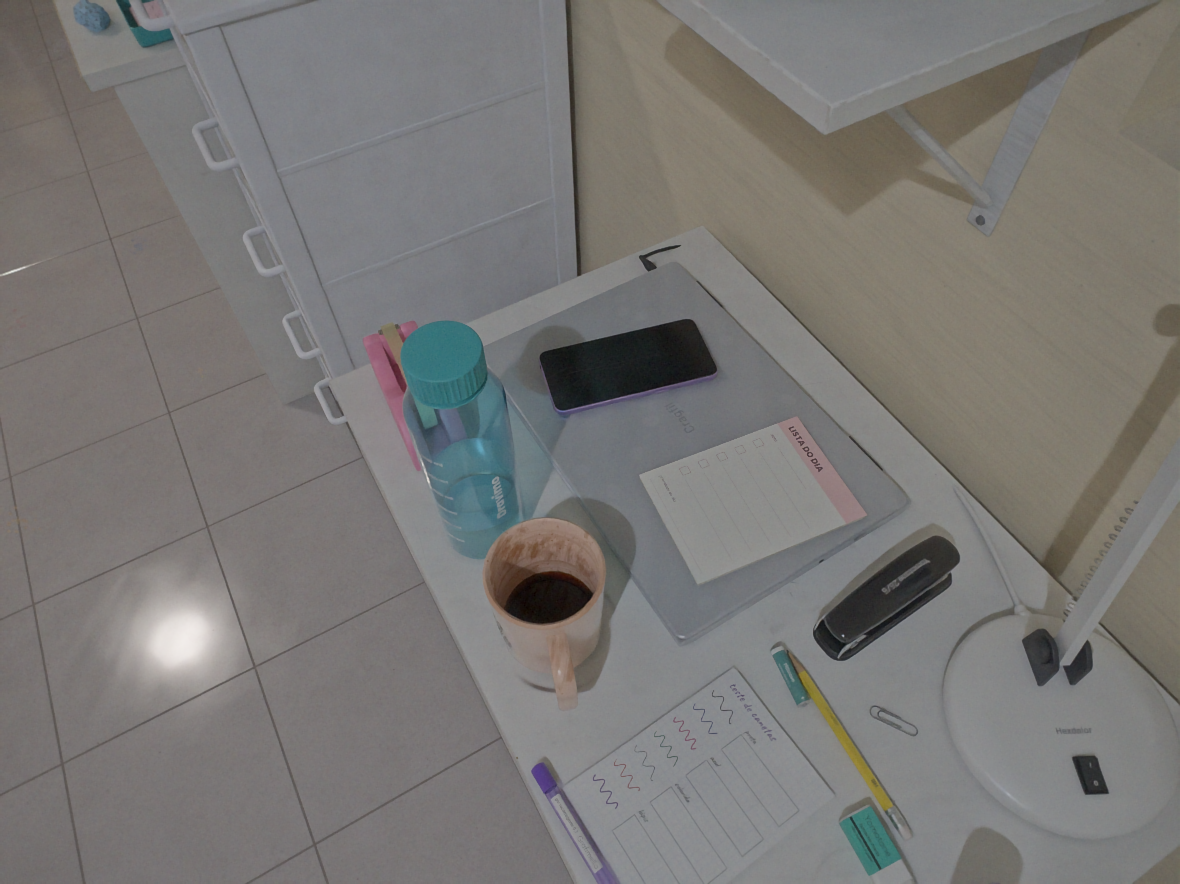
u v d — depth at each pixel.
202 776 1.288
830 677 0.591
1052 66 0.490
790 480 0.659
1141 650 0.626
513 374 0.736
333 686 1.366
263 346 1.577
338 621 1.433
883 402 0.781
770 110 0.746
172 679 1.379
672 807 0.540
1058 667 0.540
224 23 0.800
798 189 0.758
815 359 0.764
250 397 1.729
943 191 0.608
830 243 0.750
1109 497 0.592
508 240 1.202
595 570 0.569
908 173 0.631
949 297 0.648
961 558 0.643
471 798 1.259
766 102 0.746
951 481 0.684
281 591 1.468
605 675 0.596
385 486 0.694
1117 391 0.549
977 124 0.557
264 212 0.968
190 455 1.646
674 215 0.990
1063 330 0.566
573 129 1.144
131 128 2.302
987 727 0.547
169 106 1.180
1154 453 0.544
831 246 0.751
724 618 0.606
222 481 1.608
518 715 0.580
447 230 1.131
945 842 0.527
